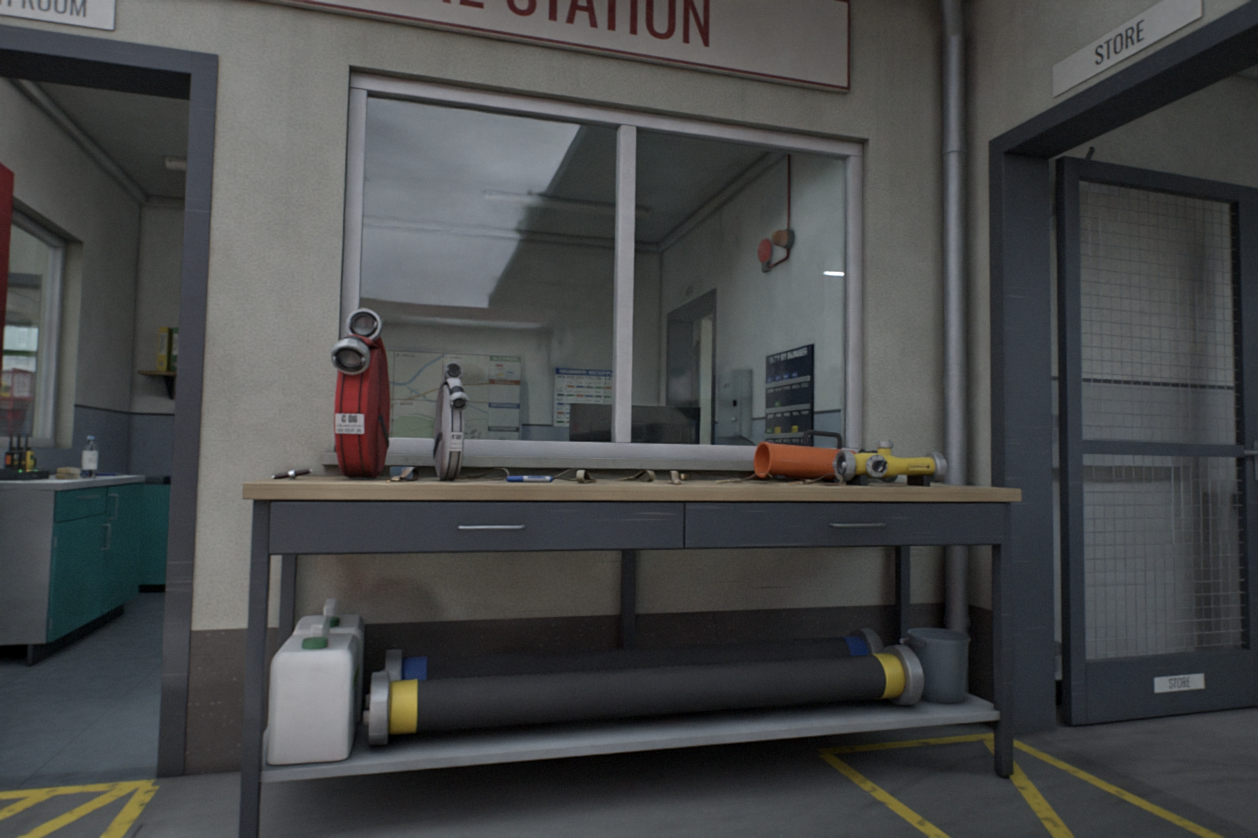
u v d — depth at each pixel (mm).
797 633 2864
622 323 2790
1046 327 2921
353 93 2581
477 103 2688
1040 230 2936
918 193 3097
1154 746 2704
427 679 2263
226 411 2394
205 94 2416
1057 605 3178
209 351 2390
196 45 2422
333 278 2496
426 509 1961
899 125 3088
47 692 3080
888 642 2962
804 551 2890
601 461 2655
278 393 2436
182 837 1946
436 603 2532
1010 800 2247
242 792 1836
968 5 3120
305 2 2485
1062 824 2100
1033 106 2774
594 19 2740
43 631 3450
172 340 5552
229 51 2446
